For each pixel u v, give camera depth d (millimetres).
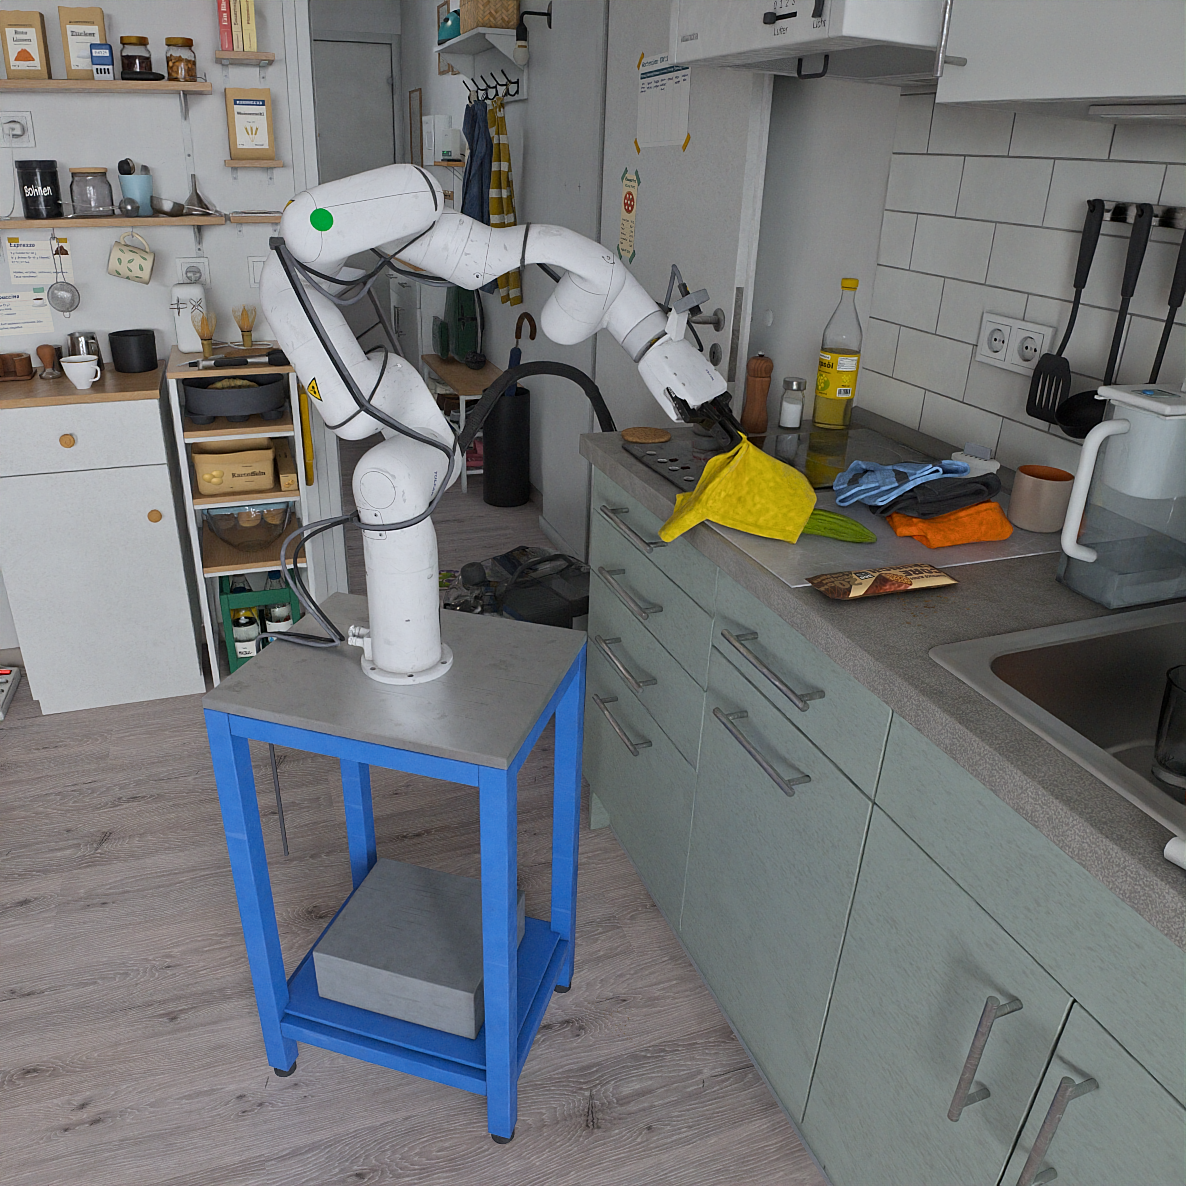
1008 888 859
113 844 1997
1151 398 1009
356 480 1147
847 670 1015
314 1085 1492
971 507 1269
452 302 4373
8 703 2462
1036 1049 844
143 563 2313
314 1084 1494
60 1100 1437
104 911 1817
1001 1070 892
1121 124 1250
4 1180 1310
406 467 1134
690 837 1544
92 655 2362
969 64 1087
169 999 1633
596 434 1717
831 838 1138
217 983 1672
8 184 2189
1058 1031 817
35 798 2125
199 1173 1344
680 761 1542
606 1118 1460
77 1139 1379
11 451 2101
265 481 2348
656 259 2380
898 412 1782
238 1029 1583
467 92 4378
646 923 1853
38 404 2073
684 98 2130
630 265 2535
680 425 2370
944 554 1233
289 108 2327
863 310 1855
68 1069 1489
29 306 2313
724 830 1417
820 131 1905
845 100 1816
